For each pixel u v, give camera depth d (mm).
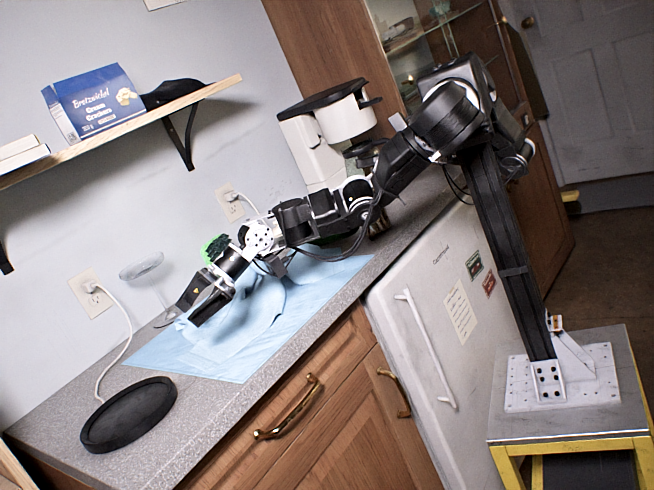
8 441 1228
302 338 1063
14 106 1295
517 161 1252
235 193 1672
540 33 3153
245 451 998
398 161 982
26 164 1017
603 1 2907
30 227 1297
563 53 3134
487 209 1148
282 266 1097
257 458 1014
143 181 1512
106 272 1417
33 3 1345
